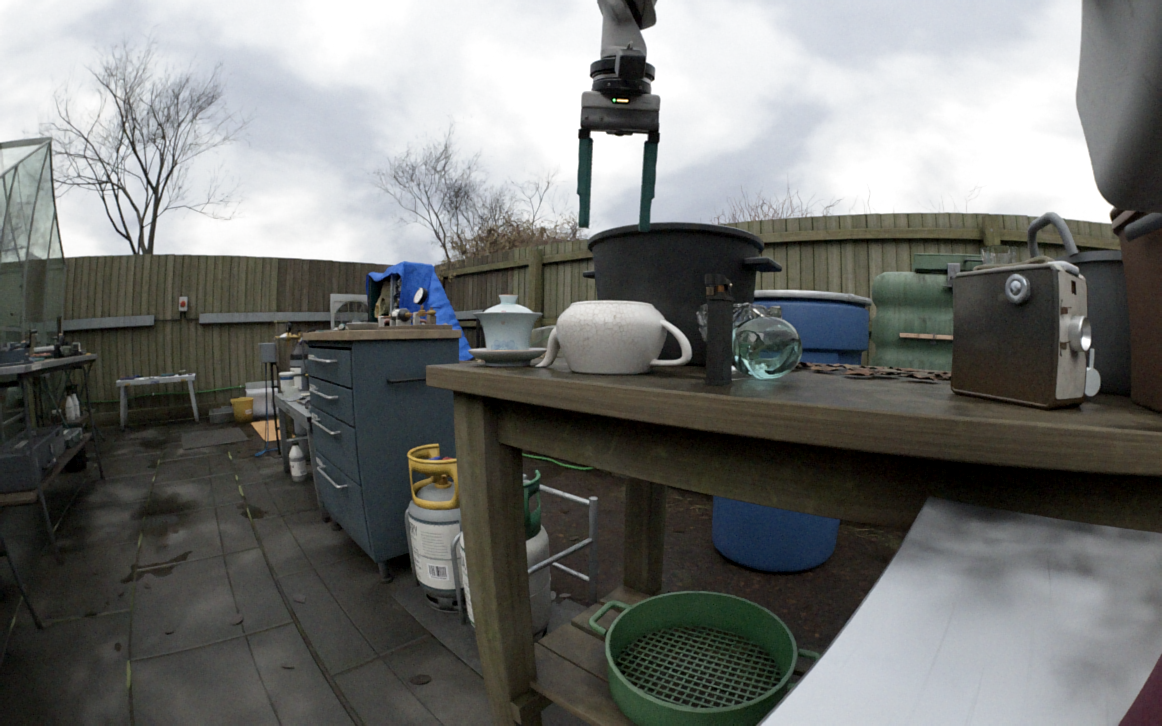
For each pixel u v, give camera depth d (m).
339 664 0.815
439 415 1.402
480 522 0.557
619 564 1.512
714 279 0.371
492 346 0.566
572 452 0.474
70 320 1.884
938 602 0.129
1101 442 0.149
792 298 1.277
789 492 0.331
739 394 0.319
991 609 0.114
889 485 0.281
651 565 0.915
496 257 4.874
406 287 3.841
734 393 0.324
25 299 0.964
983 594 0.125
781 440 0.289
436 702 0.767
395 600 1.160
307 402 1.862
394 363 1.256
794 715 0.091
